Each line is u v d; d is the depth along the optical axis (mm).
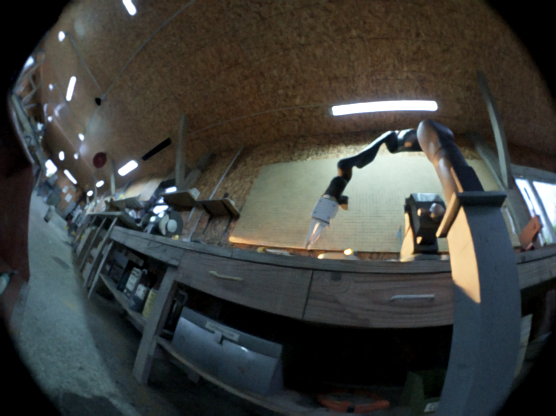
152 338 569
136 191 3543
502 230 147
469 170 241
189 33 1226
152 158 3263
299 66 1470
